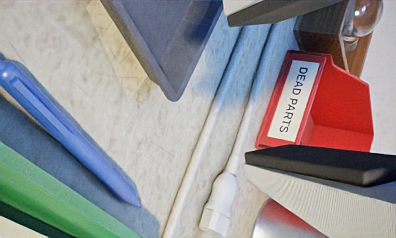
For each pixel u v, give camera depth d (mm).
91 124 252
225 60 376
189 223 372
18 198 207
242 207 465
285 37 485
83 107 244
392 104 640
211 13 310
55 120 212
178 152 337
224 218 384
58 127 215
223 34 365
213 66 360
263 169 81
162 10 288
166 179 329
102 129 260
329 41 495
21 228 207
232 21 85
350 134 602
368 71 671
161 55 295
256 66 432
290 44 502
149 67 258
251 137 453
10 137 208
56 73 224
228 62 381
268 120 468
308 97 464
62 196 196
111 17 247
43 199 199
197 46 299
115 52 258
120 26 248
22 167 175
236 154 403
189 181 346
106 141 265
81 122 245
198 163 351
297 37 509
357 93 519
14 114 207
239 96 411
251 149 458
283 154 80
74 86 236
